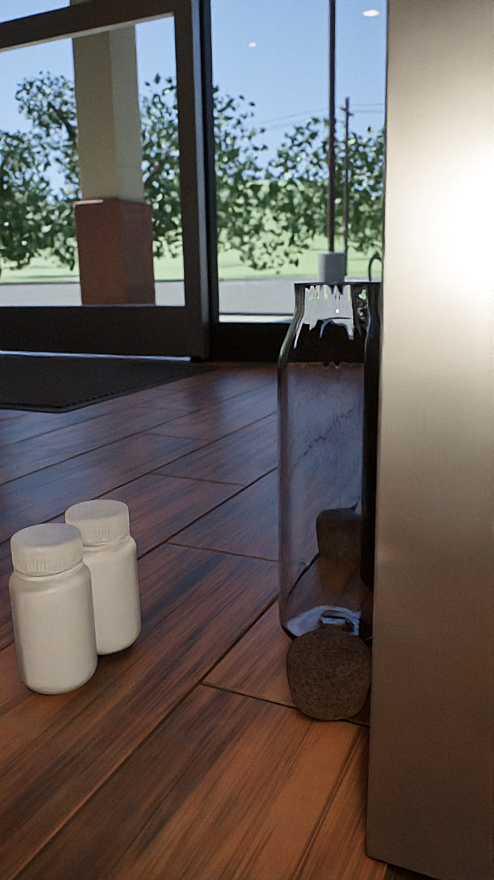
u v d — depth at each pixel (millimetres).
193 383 1712
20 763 382
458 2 214
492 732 263
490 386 236
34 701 439
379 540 265
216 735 403
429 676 269
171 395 1548
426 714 273
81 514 474
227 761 381
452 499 250
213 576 617
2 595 587
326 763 378
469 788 272
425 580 261
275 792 357
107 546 467
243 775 370
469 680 262
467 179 225
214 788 361
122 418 1310
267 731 406
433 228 232
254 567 635
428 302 238
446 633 262
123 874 309
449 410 243
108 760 384
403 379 248
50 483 906
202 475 928
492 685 259
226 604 564
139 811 346
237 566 638
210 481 903
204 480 907
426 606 263
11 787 364
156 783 365
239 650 495
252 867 311
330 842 324
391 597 268
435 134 226
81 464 995
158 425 1248
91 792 360
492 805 270
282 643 503
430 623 264
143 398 1518
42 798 356
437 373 242
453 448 246
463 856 280
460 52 217
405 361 246
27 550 421
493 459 241
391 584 267
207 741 398
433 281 236
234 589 591
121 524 479
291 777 368
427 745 276
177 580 611
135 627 491
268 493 847
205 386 1662
